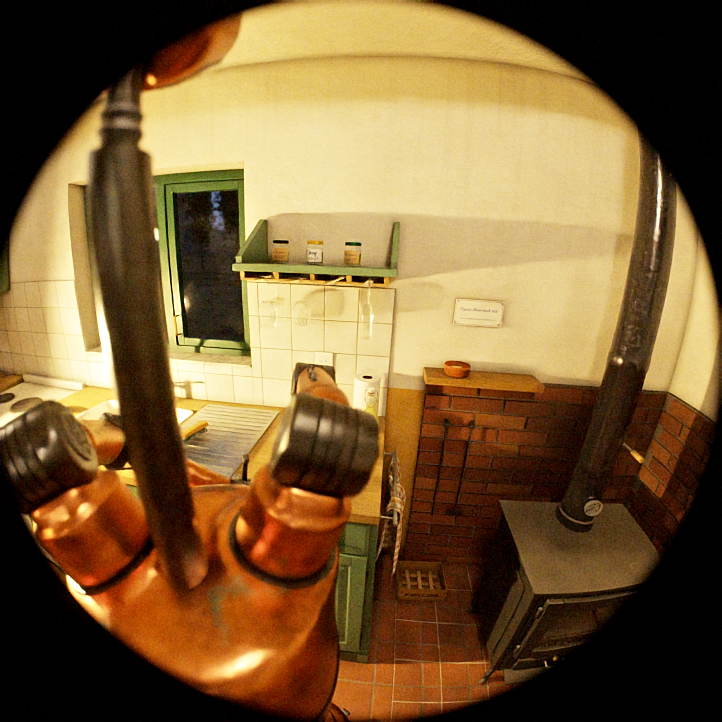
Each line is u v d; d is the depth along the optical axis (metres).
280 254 1.190
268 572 0.362
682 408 1.173
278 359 1.477
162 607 0.304
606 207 1.125
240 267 1.084
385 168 1.192
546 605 0.859
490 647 1.098
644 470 1.366
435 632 1.332
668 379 1.286
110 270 0.222
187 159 1.260
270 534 0.352
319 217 1.276
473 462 1.493
